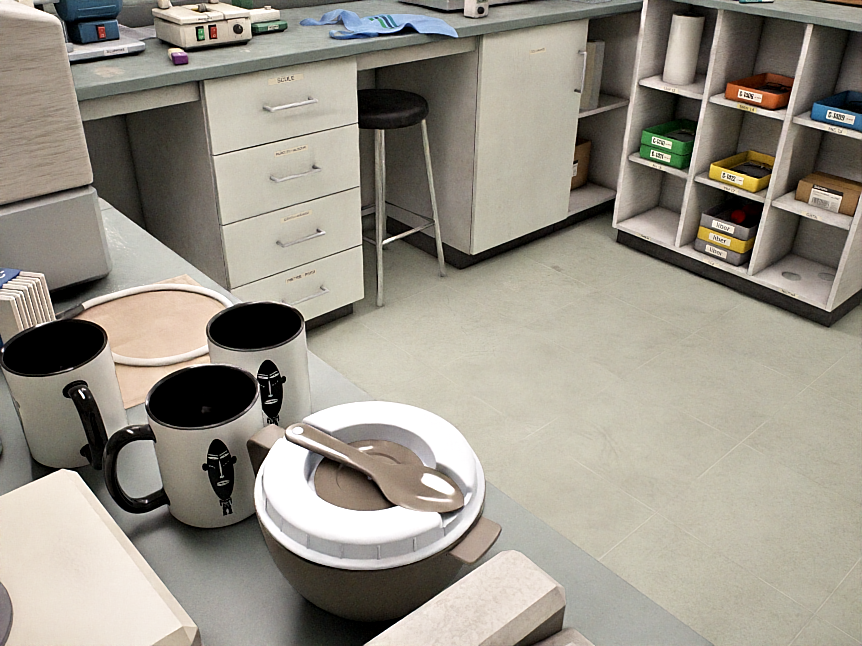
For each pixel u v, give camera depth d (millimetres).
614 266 2998
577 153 3335
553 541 581
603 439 2099
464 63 2562
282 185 2174
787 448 2079
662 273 2955
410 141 2906
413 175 2961
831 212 2519
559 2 2828
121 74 1786
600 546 1770
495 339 2526
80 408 582
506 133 2718
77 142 813
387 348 2467
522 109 2725
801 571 1713
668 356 2459
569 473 1980
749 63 2736
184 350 792
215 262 2208
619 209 3081
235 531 583
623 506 1881
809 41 2323
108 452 543
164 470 566
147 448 662
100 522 493
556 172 3002
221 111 1959
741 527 1827
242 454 563
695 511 1870
